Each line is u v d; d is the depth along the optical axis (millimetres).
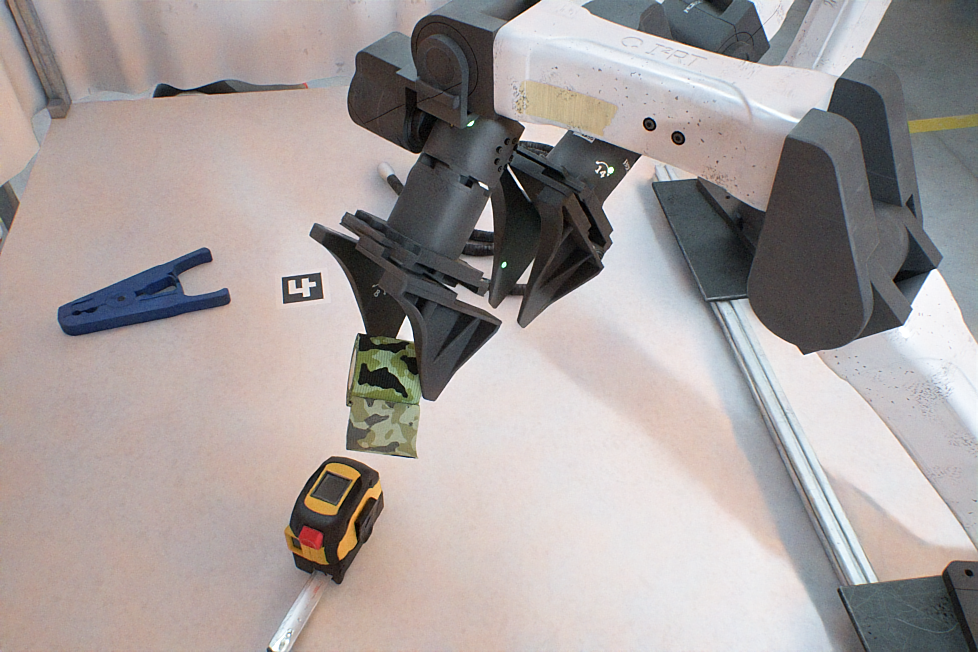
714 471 747
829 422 785
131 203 1001
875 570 683
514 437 771
